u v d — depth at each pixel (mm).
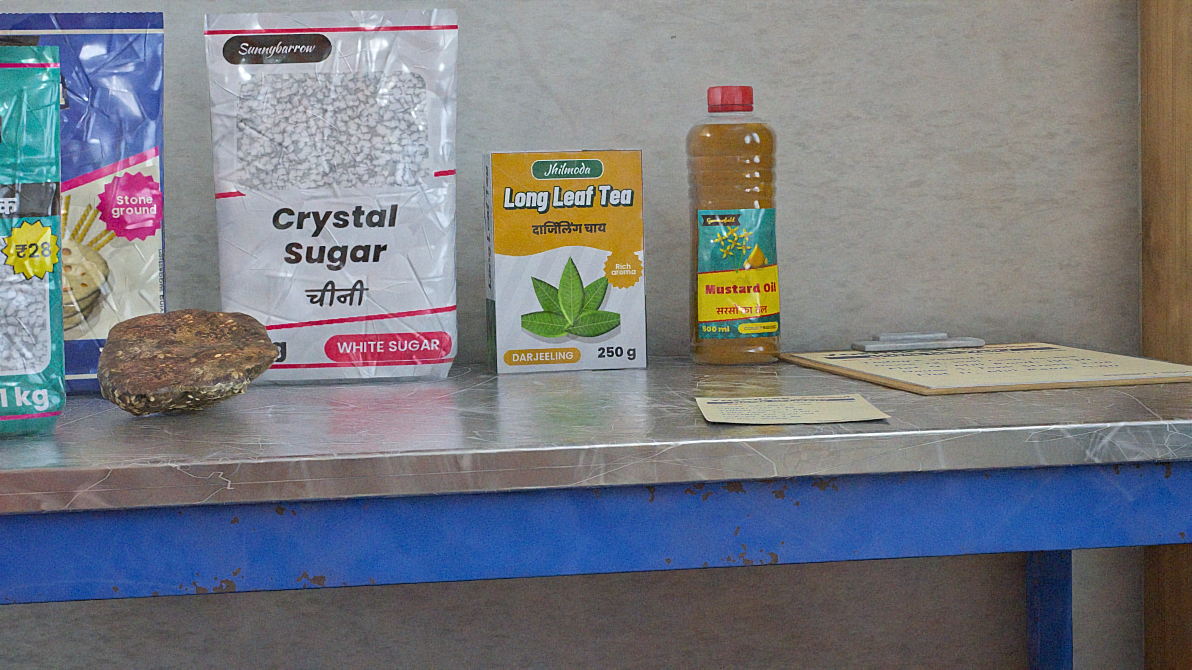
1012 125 1768
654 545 1190
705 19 1725
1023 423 1207
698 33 1725
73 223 1504
